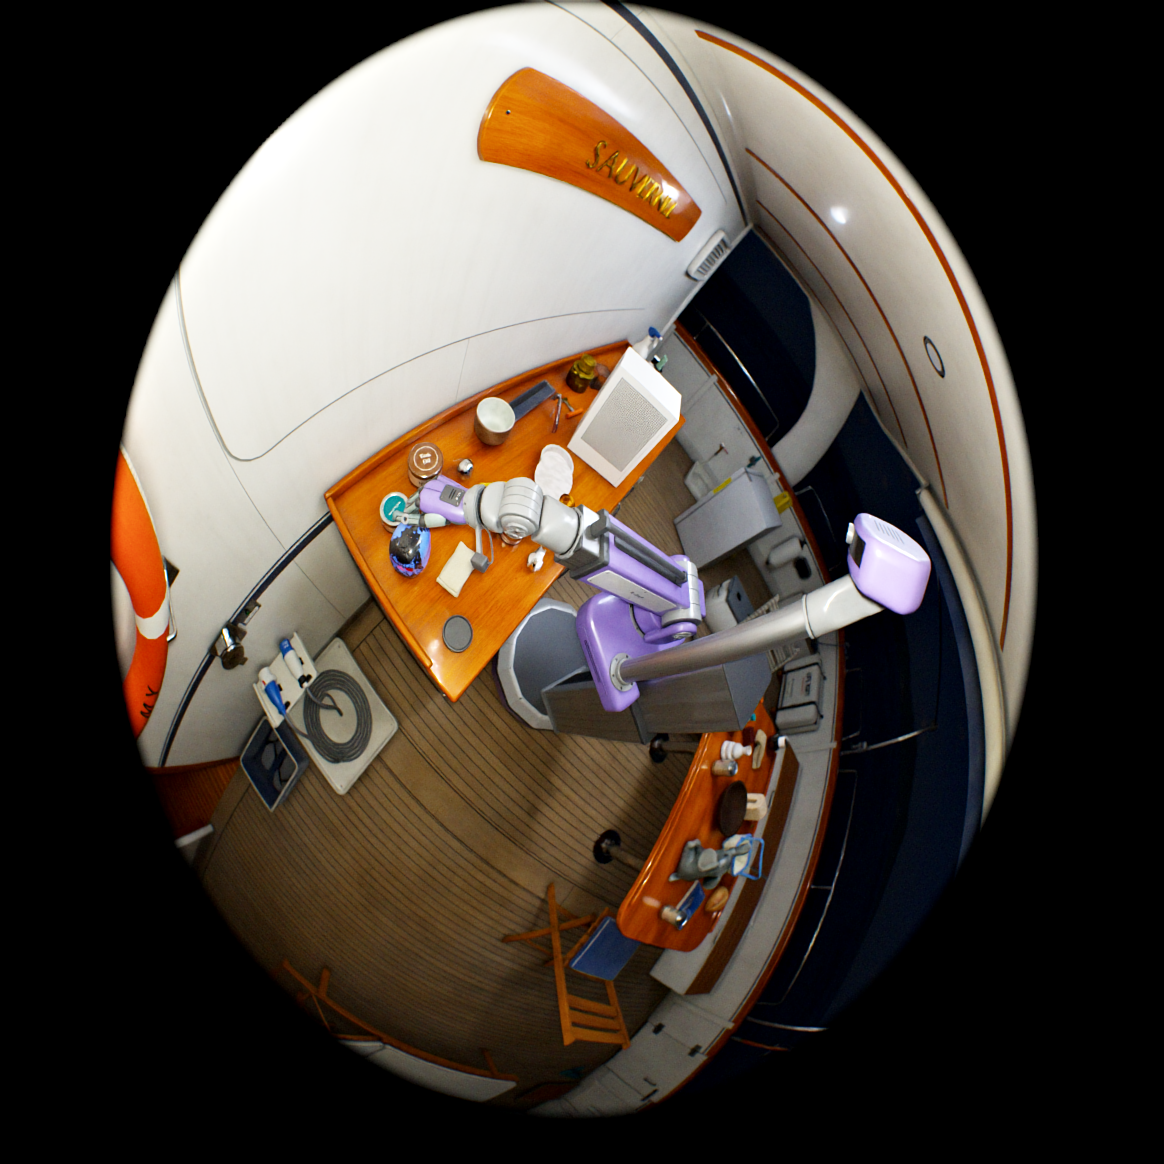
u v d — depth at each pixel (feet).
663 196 1.803
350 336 1.128
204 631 0.860
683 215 2.274
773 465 8.681
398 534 1.837
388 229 0.794
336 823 2.664
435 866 3.249
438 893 3.041
